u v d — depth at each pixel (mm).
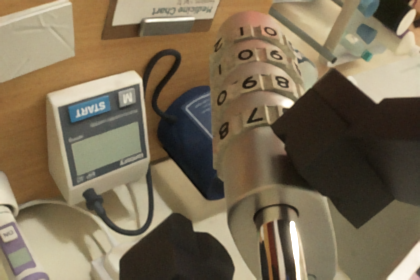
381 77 611
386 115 51
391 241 571
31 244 531
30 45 366
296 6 1440
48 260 523
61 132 440
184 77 581
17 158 473
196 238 81
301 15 1390
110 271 497
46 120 465
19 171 489
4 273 488
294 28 1037
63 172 464
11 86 399
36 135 469
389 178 58
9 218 431
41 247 533
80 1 386
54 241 546
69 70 438
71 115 438
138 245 76
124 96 476
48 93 434
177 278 64
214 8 514
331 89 63
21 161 480
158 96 557
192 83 603
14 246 403
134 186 659
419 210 525
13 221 423
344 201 62
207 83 628
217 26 550
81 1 387
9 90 401
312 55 1187
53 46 385
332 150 57
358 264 628
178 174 706
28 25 350
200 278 67
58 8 360
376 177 61
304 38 1022
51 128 450
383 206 64
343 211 63
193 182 627
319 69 1136
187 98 599
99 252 557
